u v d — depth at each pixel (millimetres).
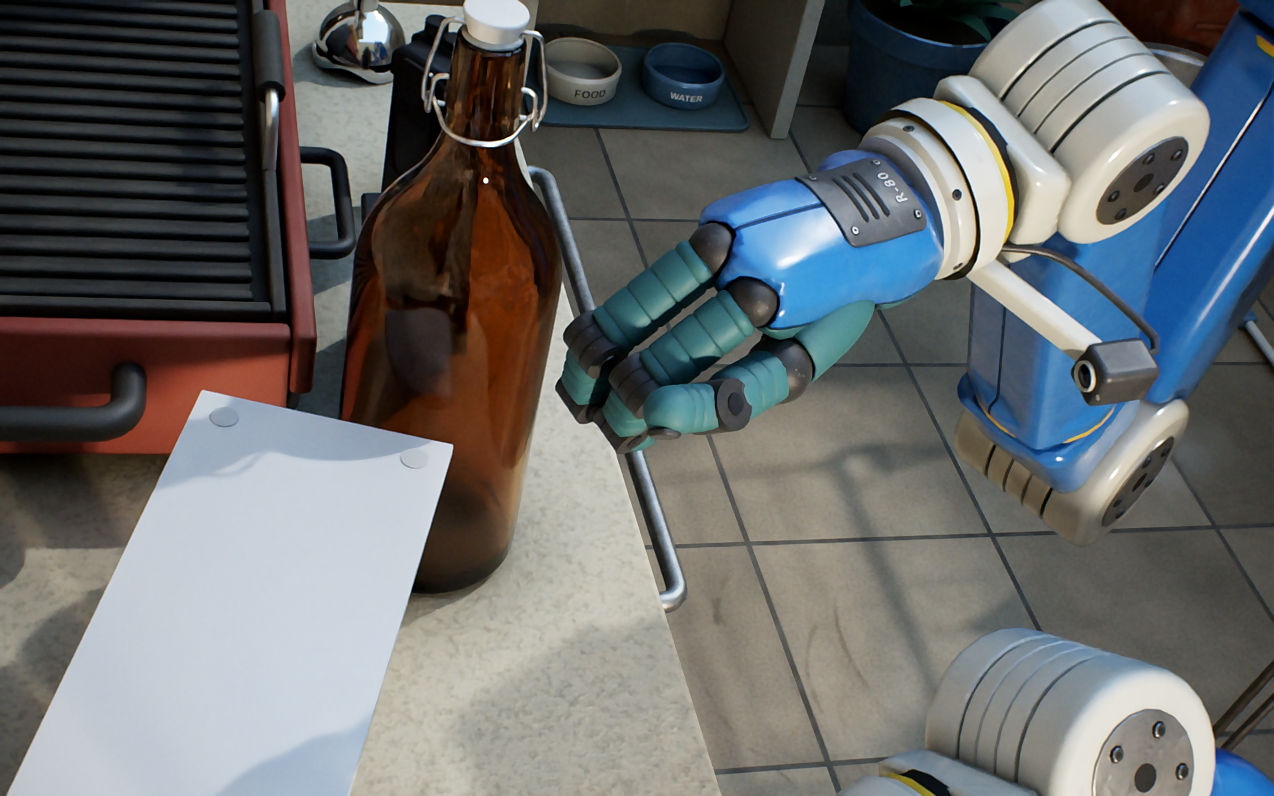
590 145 2780
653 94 2903
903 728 2009
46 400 831
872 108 2903
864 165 621
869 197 609
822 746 1967
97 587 824
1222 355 2677
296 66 1183
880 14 2869
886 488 2308
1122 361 648
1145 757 557
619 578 890
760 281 571
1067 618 2191
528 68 2909
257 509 720
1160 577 2280
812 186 601
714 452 2298
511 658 839
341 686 661
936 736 594
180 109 967
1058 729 548
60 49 984
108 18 1014
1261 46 847
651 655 856
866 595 2156
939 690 598
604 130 2820
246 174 935
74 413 794
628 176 2736
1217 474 2460
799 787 1919
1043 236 659
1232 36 859
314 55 1187
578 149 2765
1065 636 2167
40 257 854
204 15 1041
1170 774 563
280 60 927
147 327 819
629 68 2969
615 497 933
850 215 599
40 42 982
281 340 834
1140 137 634
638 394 572
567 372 596
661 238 2630
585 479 939
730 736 1953
